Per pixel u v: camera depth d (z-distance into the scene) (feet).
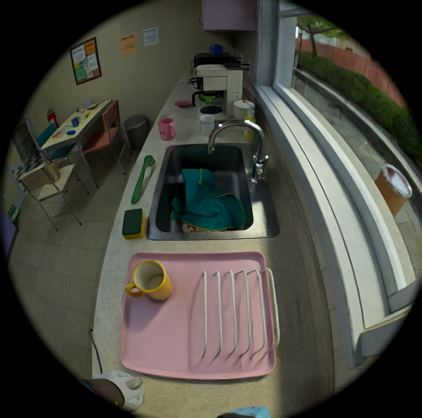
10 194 5.449
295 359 1.170
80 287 4.289
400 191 3.588
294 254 1.796
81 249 5.056
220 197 2.941
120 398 0.708
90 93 6.429
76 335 3.371
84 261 4.812
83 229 5.524
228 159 3.076
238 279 1.653
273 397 0.958
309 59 18.182
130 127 7.127
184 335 1.342
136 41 5.023
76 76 5.489
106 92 6.606
